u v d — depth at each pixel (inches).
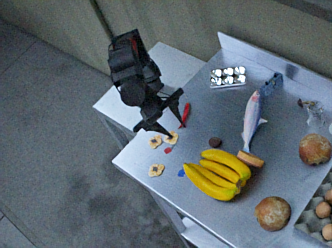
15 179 109.05
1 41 137.13
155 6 73.28
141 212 97.02
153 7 73.97
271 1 53.94
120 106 69.58
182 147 60.12
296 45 57.82
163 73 70.79
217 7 62.41
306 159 54.18
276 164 56.03
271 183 55.02
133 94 44.68
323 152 53.44
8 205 105.91
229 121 60.40
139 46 54.00
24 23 130.04
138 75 46.65
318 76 56.88
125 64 45.19
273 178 55.26
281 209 50.83
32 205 104.25
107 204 99.77
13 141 115.09
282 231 52.01
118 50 45.33
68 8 98.30
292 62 58.70
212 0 61.78
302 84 60.69
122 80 45.11
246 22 60.92
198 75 65.28
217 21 65.32
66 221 100.14
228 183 54.50
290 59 61.19
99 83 117.35
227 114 60.99
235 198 55.15
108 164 104.60
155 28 79.67
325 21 50.54
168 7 70.92
